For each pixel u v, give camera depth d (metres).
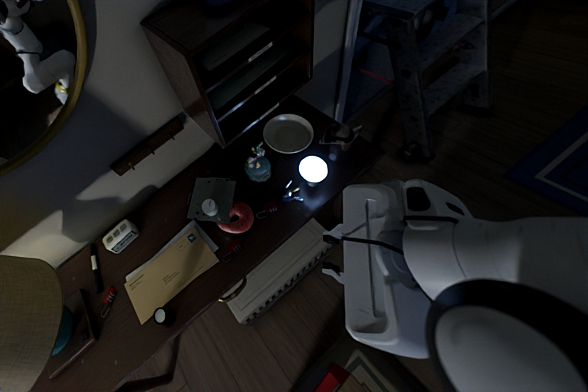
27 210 0.680
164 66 0.623
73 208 0.760
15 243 0.720
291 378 1.104
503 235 0.261
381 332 0.321
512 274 0.248
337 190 0.725
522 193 1.215
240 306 1.046
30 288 0.531
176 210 0.843
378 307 0.341
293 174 0.789
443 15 1.609
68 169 0.676
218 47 0.581
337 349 1.106
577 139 1.266
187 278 0.714
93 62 0.558
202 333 1.278
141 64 0.619
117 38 0.556
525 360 0.168
